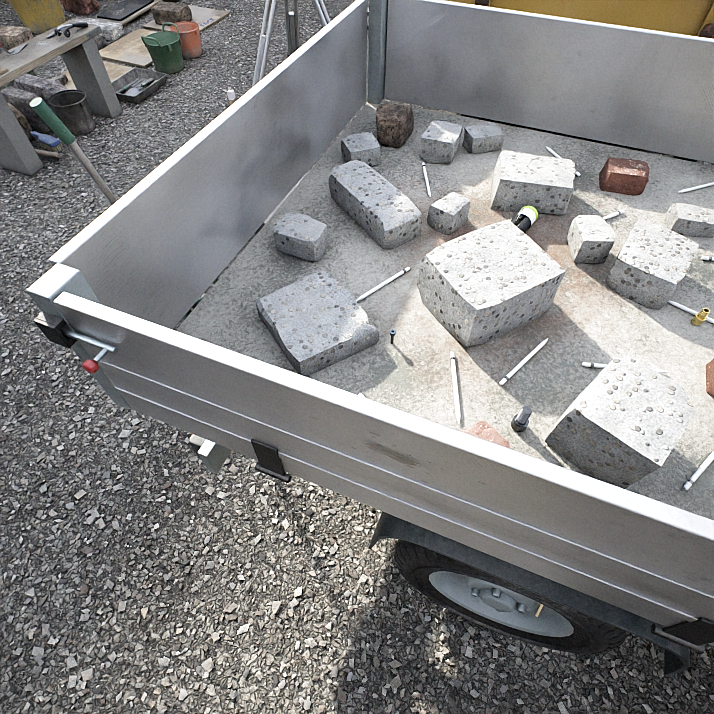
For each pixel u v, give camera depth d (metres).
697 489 0.858
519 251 1.055
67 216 2.512
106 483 1.637
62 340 0.746
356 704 1.273
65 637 1.358
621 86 1.422
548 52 1.429
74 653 1.339
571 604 0.886
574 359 1.032
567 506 0.564
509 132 1.596
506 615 1.279
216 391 0.714
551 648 1.219
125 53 3.684
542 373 1.010
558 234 1.282
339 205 1.356
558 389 0.986
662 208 1.350
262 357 1.034
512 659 1.334
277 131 1.224
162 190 0.910
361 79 1.613
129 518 1.561
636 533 0.549
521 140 1.566
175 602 1.419
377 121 1.485
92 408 1.805
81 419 1.785
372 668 1.321
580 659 1.334
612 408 0.799
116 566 1.477
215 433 0.861
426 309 1.118
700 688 1.294
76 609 1.405
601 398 0.811
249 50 3.770
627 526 0.545
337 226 1.300
